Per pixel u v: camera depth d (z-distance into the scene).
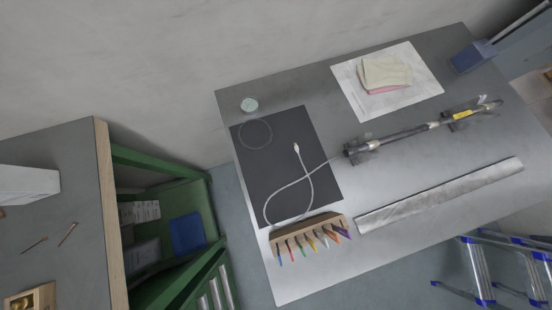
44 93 0.334
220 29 0.326
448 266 1.136
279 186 0.354
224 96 0.407
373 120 0.395
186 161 0.968
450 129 0.390
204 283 0.695
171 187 1.069
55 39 0.260
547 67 1.523
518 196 0.357
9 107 0.337
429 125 0.317
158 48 0.322
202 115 0.582
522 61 0.678
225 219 1.195
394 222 0.337
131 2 0.248
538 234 1.027
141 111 0.468
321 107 0.402
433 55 0.441
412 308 1.077
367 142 0.310
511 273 1.129
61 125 0.386
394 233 0.337
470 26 0.595
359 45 0.501
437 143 0.383
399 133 0.314
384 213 0.339
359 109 0.402
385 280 1.113
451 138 0.386
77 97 0.365
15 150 0.371
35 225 0.335
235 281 1.104
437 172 0.367
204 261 0.760
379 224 0.334
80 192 0.351
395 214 0.338
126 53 0.312
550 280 0.705
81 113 0.409
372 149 0.311
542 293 0.892
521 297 0.957
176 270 0.965
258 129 0.384
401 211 0.340
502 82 0.423
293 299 0.309
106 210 0.355
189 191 1.061
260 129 0.384
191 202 1.046
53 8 0.228
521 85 1.476
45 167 0.363
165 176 1.110
